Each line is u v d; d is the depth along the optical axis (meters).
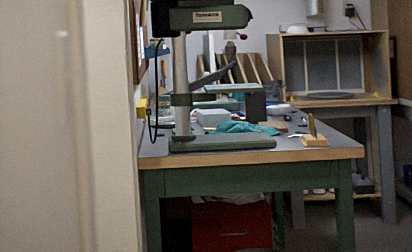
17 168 0.449
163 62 2.905
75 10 0.716
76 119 0.717
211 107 2.698
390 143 3.370
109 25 1.705
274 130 2.078
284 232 3.034
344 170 1.831
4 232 0.405
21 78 0.478
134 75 1.816
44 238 0.526
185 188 1.798
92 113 1.704
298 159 1.790
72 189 0.685
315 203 3.811
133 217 1.715
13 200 0.433
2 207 0.404
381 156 3.367
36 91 0.529
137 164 1.747
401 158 3.889
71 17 0.715
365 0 3.861
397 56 3.426
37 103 0.530
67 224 0.640
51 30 0.615
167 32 1.839
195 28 1.847
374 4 3.760
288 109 2.519
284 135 2.040
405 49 3.305
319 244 3.082
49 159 0.567
